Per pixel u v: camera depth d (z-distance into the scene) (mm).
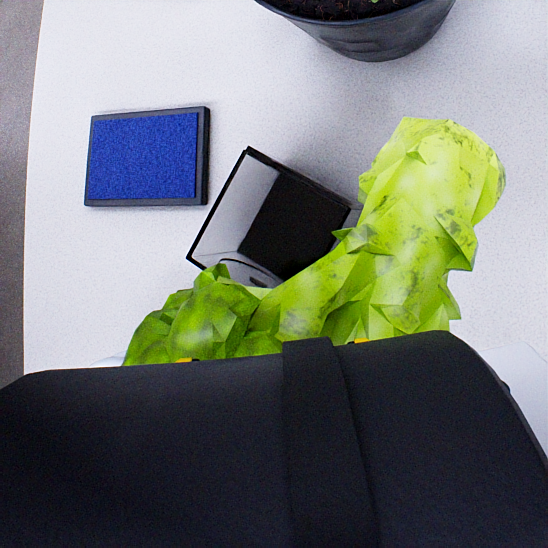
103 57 409
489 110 335
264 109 366
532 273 299
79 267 358
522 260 303
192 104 379
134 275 348
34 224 376
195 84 384
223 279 140
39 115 406
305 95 363
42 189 384
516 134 327
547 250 301
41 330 348
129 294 344
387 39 282
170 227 353
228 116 370
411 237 160
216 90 378
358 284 149
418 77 351
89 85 404
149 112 373
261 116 365
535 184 315
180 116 365
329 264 147
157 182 353
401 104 348
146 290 343
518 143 325
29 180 389
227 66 383
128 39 409
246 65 380
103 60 408
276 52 378
